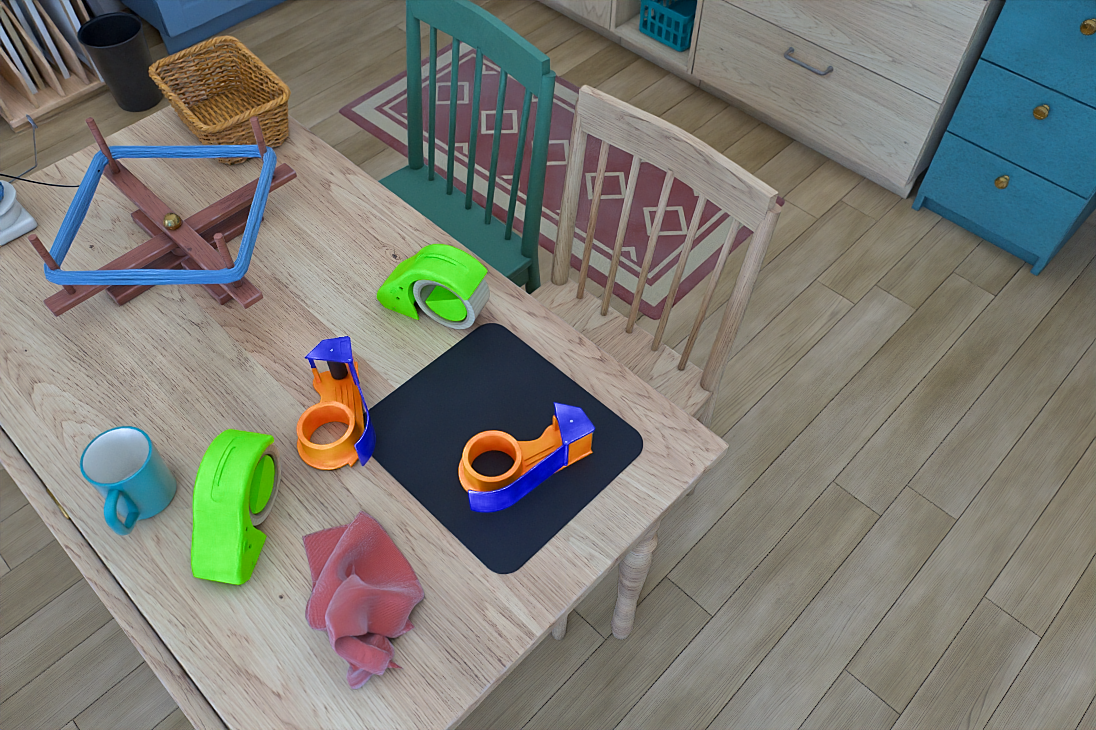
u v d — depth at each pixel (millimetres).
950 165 2281
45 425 1159
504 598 1012
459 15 1545
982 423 2031
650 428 1153
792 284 2297
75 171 1467
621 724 1629
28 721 1635
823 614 1755
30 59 2659
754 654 1707
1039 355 2152
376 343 1241
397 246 1358
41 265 1335
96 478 1044
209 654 973
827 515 1889
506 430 1149
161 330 1257
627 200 1452
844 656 1704
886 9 2134
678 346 2172
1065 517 1885
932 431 2018
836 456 1979
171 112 1563
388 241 1365
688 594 1782
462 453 1127
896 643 1719
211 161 1481
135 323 1265
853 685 1671
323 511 1081
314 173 1462
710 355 1486
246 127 1426
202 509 985
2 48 2716
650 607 1765
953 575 1805
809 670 1688
